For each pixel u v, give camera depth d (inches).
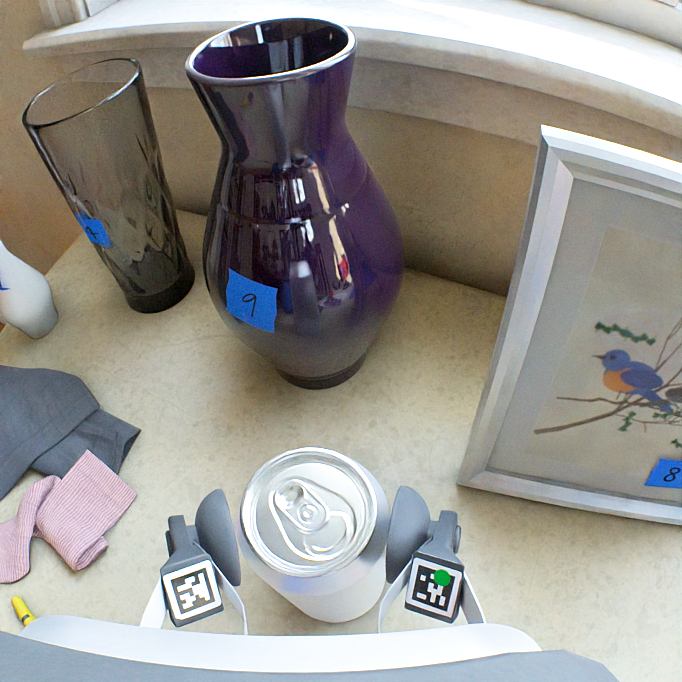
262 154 9.69
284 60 10.63
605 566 12.07
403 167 16.76
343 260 11.32
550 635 11.17
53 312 18.49
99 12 16.27
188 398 16.41
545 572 12.27
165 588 5.84
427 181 16.79
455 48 11.04
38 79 20.09
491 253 17.99
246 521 7.88
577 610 11.46
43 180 27.15
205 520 7.12
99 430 15.29
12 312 16.63
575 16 12.46
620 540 12.44
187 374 16.96
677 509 12.05
